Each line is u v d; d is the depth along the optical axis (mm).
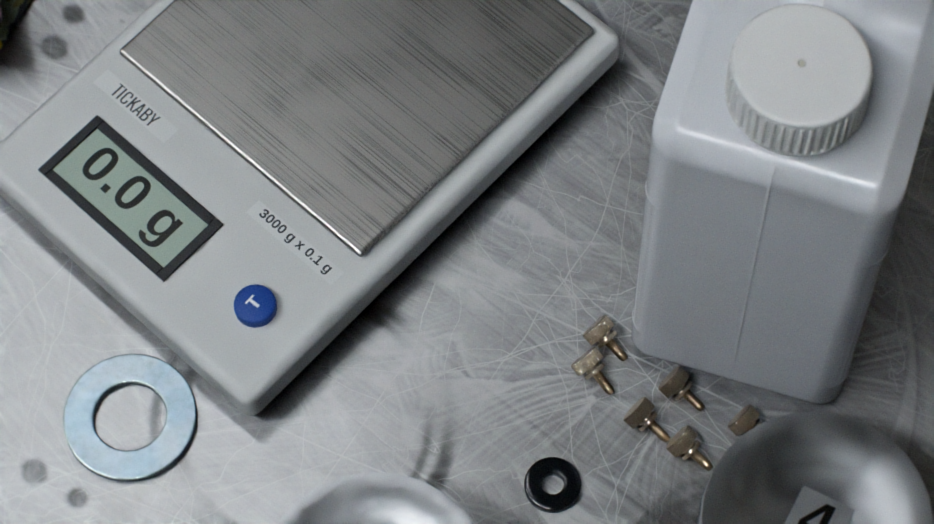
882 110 771
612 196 964
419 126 944
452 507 861
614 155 972
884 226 777
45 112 957
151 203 939
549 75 958
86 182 943
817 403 917
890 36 781
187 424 926
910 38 780
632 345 938
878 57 779
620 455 920
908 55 779
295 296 922
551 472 914
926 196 961
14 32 1002
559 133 976
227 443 926
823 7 785
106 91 960
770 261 820
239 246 931
